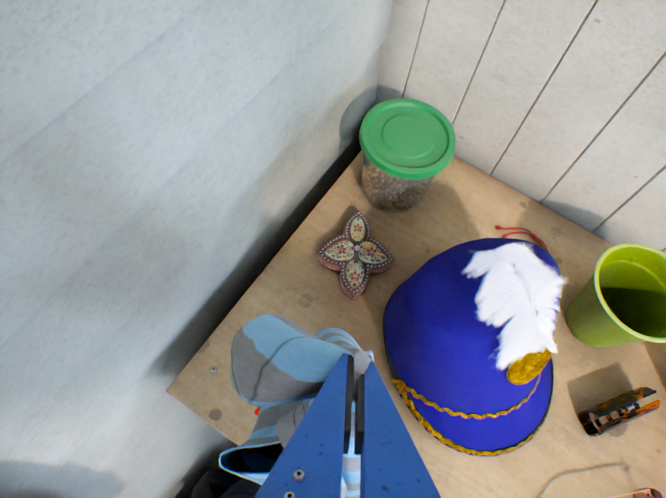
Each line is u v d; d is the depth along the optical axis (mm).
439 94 662
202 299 574
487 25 546
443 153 592
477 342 433
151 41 285
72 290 362
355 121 713
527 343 429
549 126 601
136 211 381
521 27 525
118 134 312
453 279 482
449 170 717
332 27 501
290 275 623
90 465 558
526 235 678
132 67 296
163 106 335
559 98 564
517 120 622
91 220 329
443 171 715
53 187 289
